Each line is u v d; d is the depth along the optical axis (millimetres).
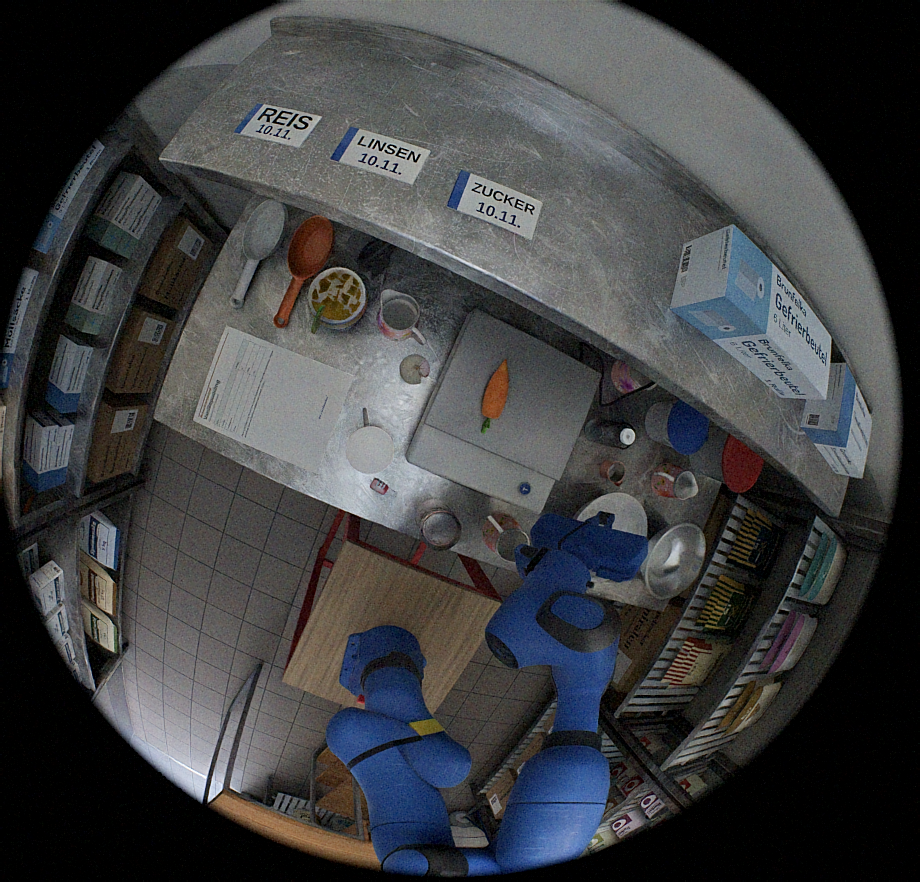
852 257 262
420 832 310
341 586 826
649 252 396
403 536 1793
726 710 967
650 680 1388
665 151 353
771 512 1572
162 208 958
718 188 358
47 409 911
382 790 394
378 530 1773
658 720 1443
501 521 869
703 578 1386
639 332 398
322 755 1729
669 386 428
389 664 715
